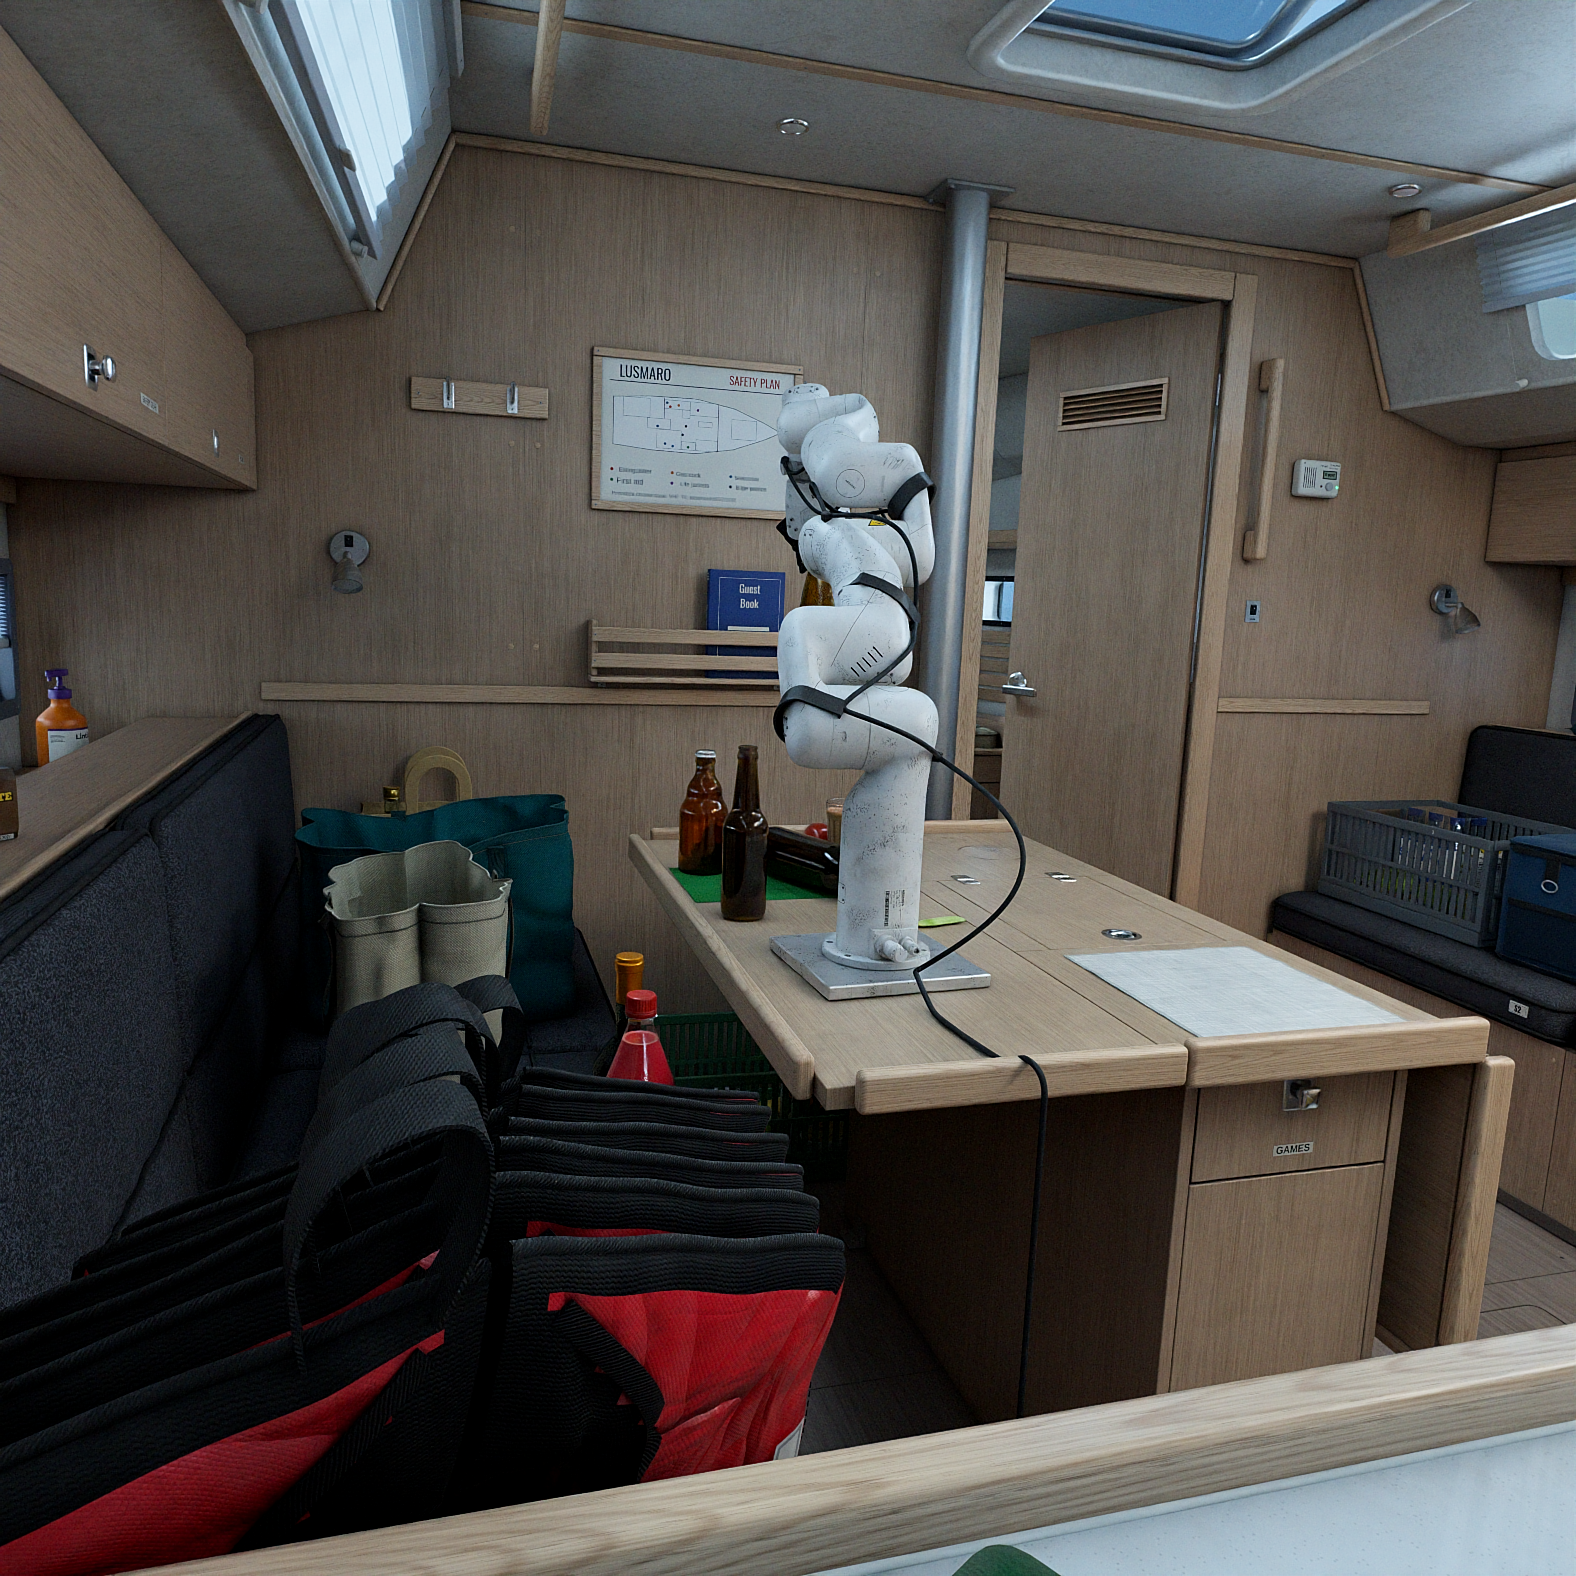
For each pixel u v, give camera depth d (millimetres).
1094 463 3080
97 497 2181
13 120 957
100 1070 983
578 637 2462
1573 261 2339
